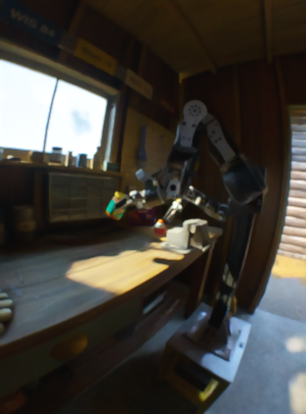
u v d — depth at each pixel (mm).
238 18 577
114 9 580
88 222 956
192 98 1489
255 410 350
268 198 1105
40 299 236
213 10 559
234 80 1088
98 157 777
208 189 1478
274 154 1036
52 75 553
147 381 574
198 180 1543
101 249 543
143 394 494
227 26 670
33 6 332
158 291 1229
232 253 492
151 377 602
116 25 724
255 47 805
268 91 965
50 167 561
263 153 1099
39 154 519
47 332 177
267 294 1384
